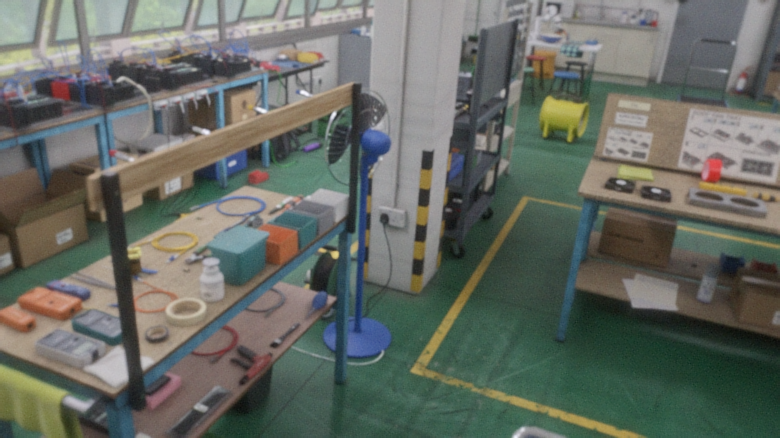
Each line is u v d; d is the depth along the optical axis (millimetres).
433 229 3369
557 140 6455
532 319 3211
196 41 7024
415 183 3123
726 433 2501
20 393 1392
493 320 3181
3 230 3352
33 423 1423
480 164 4074
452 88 3147
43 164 3834
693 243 4220
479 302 3339
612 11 9944
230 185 4732
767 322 2925
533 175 5361
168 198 4426
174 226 2141
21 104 2998
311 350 2857
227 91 4667
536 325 3161
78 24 4002
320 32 6807
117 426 1391
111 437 1416
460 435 2405
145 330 1566
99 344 1458
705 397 2704
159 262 1898
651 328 3196
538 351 2951
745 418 2591
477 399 2606
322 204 2211
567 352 2957
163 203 4338
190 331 1573
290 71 5487
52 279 3308
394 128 3064
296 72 5642
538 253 3939
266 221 2223
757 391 2764
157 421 1828
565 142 6401
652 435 2466
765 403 2690
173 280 1803
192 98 4073
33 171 3729
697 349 3043
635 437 2449
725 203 2580
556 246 4051
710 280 3063
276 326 2318
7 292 3165
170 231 2103
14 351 1459
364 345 2873
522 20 4629
